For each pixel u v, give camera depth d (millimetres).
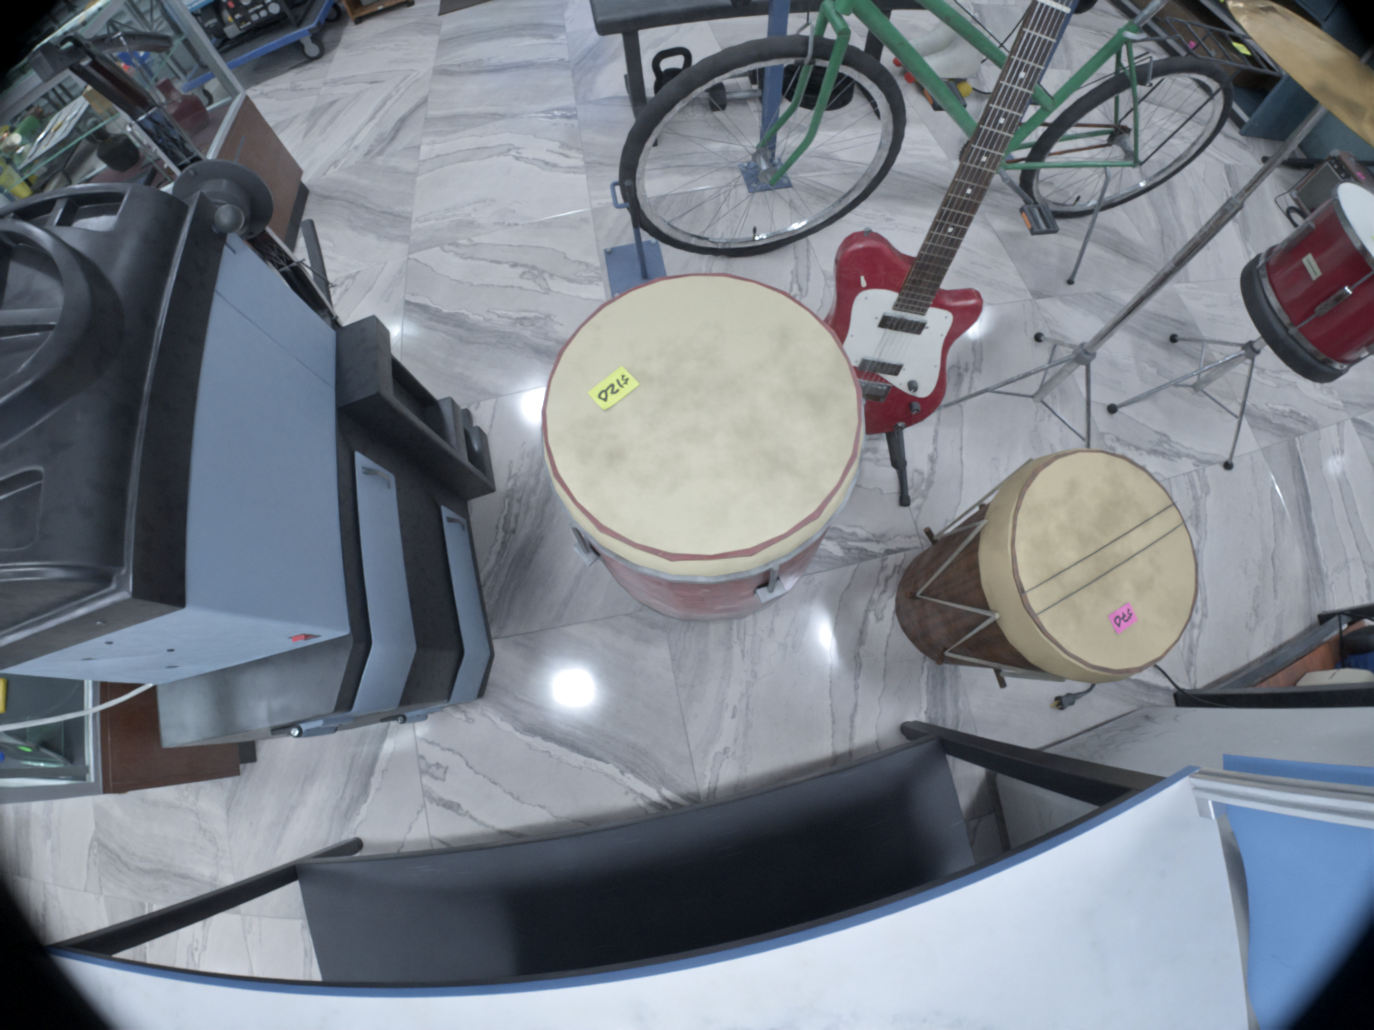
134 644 436
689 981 315
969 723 1033
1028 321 1355
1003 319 1358
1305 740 501
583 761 1039
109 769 645
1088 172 1568
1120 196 1392
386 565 778
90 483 329
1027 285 1396
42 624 324
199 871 932
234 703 614
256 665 632
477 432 1236
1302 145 1693
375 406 793
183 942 862
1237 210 556
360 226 1572
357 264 1512
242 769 1026
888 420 1048
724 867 773
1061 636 569
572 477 442
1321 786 224
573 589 1159
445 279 1465
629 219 1509
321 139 1779
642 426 455
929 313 821
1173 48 1879
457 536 1098
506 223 1528
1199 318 1357
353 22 2167
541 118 1705
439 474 1070
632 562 455
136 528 354
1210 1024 259
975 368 1309
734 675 1089
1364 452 1186
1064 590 587
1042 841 366
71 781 601
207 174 717
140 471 371
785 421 452
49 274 335
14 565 264
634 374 472
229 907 592
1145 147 1633
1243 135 1705
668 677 1092
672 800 1010
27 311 305
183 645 489
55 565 288
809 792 808
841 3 729
